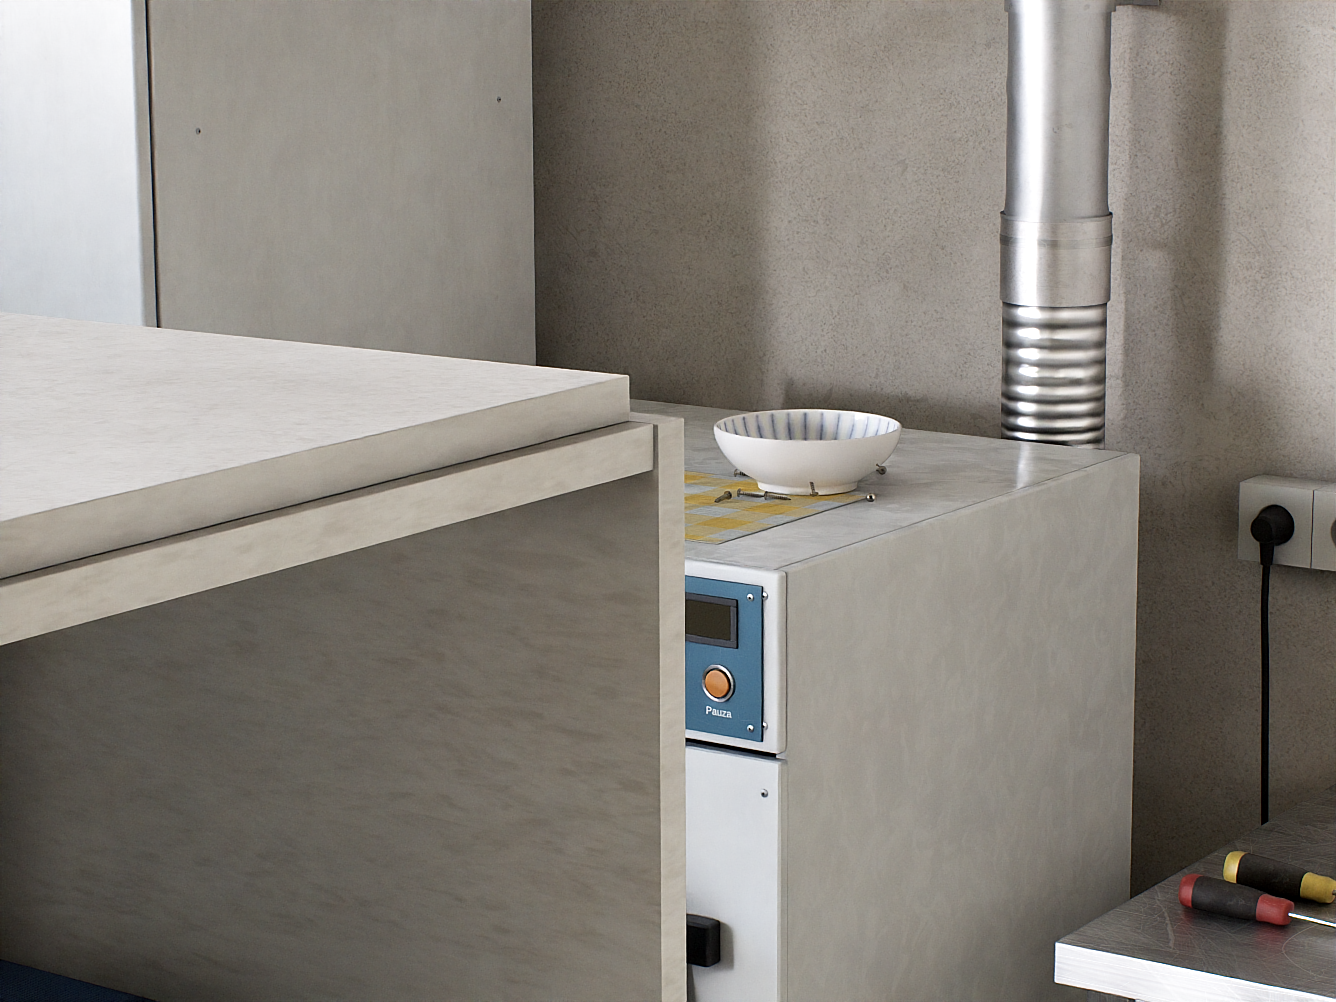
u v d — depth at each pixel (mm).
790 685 2630
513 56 3494
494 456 1219
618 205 3662
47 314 3149
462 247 3457
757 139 3545
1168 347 3310
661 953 1326
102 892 1502
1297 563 3213
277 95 3196
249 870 1448
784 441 2855
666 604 1302
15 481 1078
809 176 3516
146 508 1068
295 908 1436
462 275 3462
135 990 1500
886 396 3506
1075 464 3046
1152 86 3273
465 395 1243
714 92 3567
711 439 3184
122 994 1418
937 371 3466
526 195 3538
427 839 1386
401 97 3350
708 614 2639
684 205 3613
